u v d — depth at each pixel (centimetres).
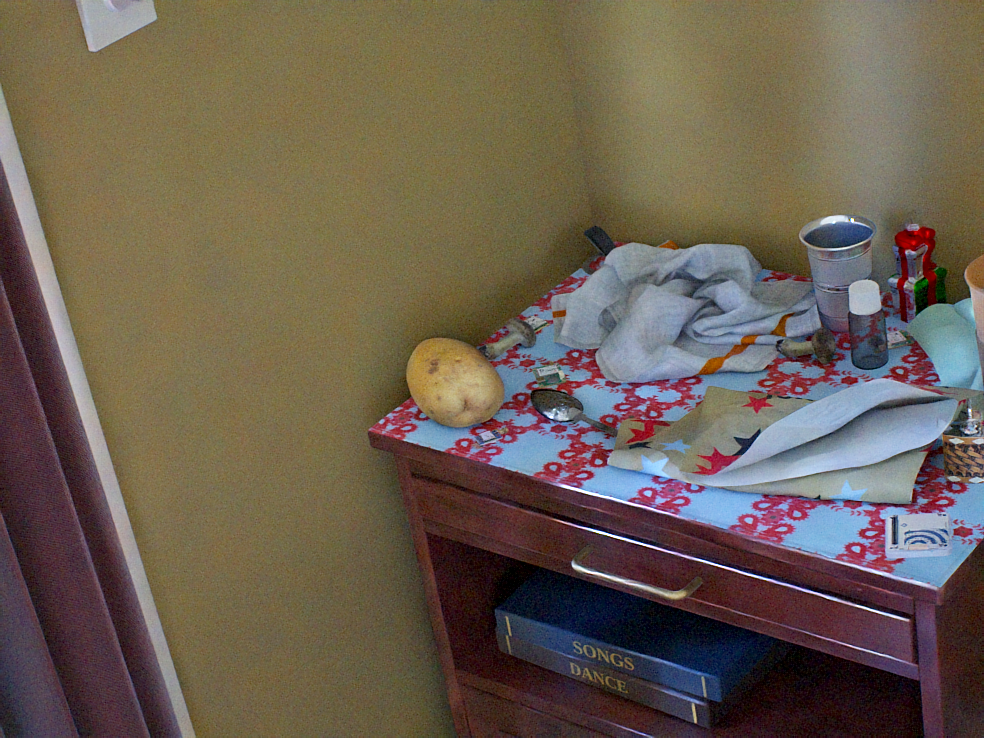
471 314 222.5
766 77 211.5
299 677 211.7
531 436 199.7
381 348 212.1
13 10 168.5
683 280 215.1
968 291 208.7
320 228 201.8
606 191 232.8
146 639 179.4
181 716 196.4
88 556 165.0
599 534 193.7
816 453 188.1
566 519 196.2
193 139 186.7
